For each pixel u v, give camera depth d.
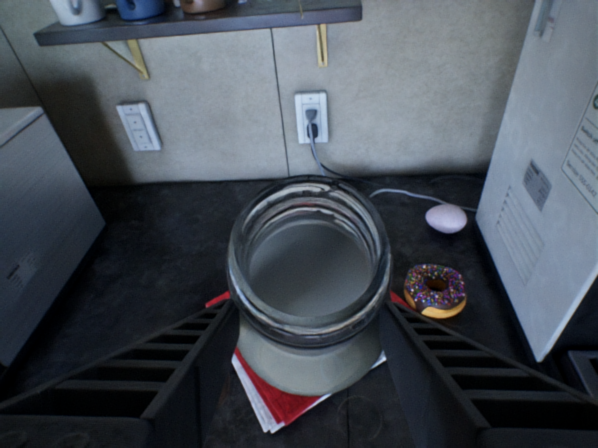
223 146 0.970
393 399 0.557
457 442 0.060
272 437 0.533
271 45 0.802
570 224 0.464
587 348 0.520
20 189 0.655
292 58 0.816
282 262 0.122
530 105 0.554
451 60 0.796
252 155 0.981
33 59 0.859
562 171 0.477
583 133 0.435
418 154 0.945
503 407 0.062
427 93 0.845
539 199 0.533
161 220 0.927
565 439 0.051
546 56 0.509
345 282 0.119
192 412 0.073
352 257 0.122
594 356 0.505
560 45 0.477
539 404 0.062
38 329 0.686
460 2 0.727
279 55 0.814
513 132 0.609
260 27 0.605
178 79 0.864
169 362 0.073
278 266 0.122
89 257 0.828
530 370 0.071
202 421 0.077
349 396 0.566
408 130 0.905
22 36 0.828
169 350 0.080
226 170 1.017
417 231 0.817
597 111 0.411
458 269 0.728
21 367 0.655
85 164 1.038
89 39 0.636
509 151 0.625
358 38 0.781
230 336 0.105
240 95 0.879
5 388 0.628
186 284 0.763
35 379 0.635
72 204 0.781
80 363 0.650
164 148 0.986
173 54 0.829
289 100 0.878
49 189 0.720
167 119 0.932
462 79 0.820
